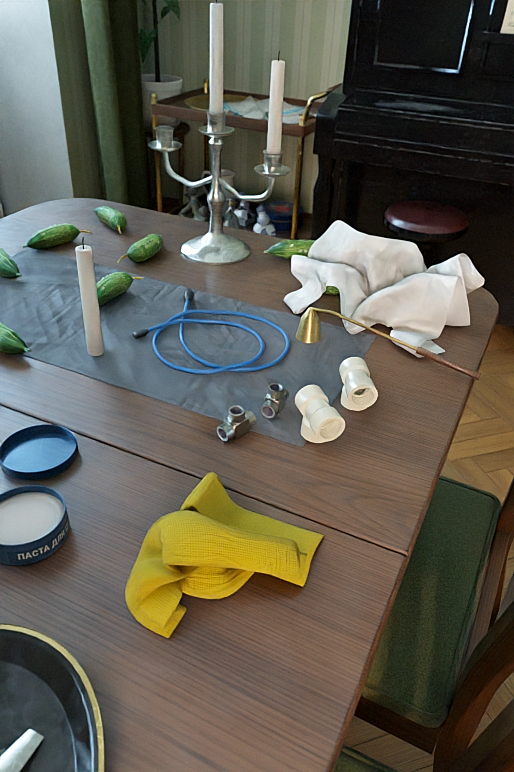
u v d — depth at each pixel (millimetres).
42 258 1094
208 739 445
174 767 430
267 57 2694
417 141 2007
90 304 800
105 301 951
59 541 574
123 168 2585
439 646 819
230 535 538
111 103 2461
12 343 821
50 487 642
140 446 698
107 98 2455
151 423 732
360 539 601
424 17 2048
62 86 2523
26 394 770
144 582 508
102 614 524
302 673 487
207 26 2741
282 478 664
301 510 627
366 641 512
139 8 2808
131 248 1077
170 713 459
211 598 536
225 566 530
